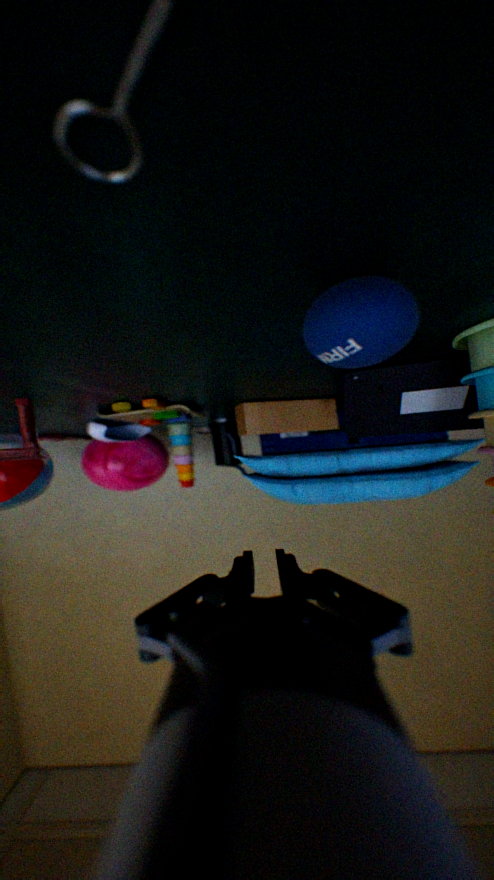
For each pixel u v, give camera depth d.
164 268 0.147
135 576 1.626
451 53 0.072
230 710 0.069
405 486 0.735
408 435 0.750
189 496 1.607
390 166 0.101
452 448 0.697
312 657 0.088
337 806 0.051
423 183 0.109
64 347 0.246
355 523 1.581
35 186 0.099
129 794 0.066
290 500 0.814
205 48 0.067
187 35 0.065
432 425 0.407
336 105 0.081
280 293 0.182
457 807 1.349
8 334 0.212
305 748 0.061
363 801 0.053
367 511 1.578
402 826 0.051
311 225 0.125
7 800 1.513
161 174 0.096
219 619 0.143
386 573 1.581
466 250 0.152
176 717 0.076
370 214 0.122
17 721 1.658
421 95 0.080
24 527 1.641
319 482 0.772
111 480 0.976
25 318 0.190
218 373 0.372
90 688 1.647
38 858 1.281
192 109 0.079
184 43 0.066
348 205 0.116
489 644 1.571
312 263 0.153
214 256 0.141
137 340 0.242
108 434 0.872
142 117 0.079
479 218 0.129
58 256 0.135
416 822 0.053
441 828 0.055
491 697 1.576
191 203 0.109
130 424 0.930
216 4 0.060
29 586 1.647
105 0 0.059
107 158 0.090
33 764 1.667
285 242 0.135
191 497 1.607
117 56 0.067
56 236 0.123
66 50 0.066
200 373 0.365
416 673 1.587
